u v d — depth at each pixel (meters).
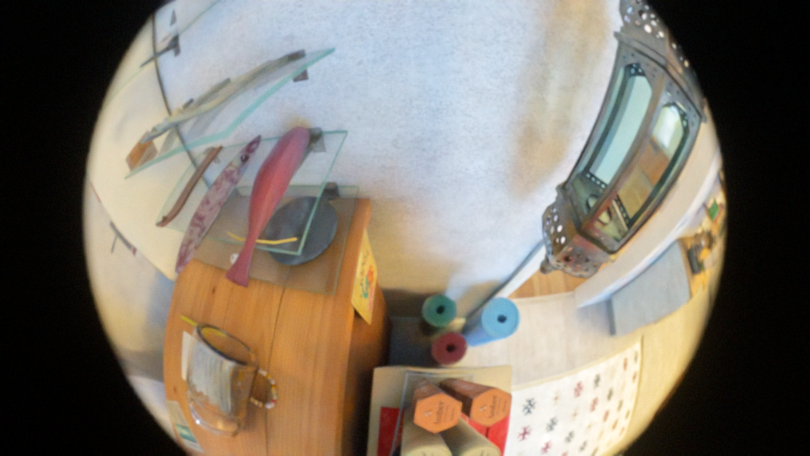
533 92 0.221
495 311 0.613
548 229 0.235
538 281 1.331
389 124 0.288
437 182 0.368
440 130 0.289
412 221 0.457
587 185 0.212
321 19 0.164
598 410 0.540
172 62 0.125
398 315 1.152
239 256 0.154
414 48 0.200
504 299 0.640
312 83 0.236
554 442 0.509
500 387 0.312
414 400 0.184
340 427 0.173
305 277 0.291
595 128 0.139
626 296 0.885
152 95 0.127
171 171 0.251
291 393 0.184
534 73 0.199
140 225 0.163
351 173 0.363
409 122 0.283
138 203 0.156
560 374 0.880
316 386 0.196
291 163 0.216
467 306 0.954
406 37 0.189
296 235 0.314
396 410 0.297
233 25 0.134
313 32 0.177
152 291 0.513
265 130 0.291
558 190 0.209
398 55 0.209
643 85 0.119
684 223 0.321
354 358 0.344
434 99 0.253
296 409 0.170
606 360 0.816
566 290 1.259
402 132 0.297
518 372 0.961
